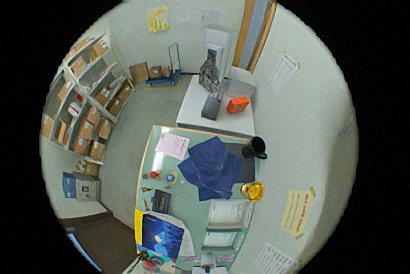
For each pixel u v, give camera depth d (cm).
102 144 108.4
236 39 81.3
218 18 47.6
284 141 26.5
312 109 11.7
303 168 15.2
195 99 52.3
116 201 94.7
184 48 115.6
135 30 51.1
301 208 10.6
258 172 39.4
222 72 39.5
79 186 45.7
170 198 35.7
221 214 33.2
